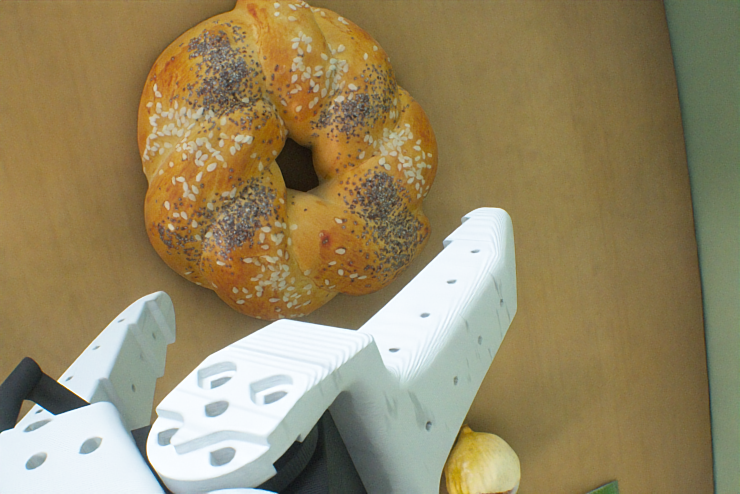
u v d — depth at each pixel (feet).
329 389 0.306
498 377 0.912
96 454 0.297
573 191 0.911
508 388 0.919
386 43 0.798
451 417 0.392
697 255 1.005
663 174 0.960
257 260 0.690
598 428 0.983
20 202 0.689
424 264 0.853
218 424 0.291
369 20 0.787
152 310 0.544
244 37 0.676
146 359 0.522
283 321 0.364
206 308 0.771
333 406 0.348
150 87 0.680
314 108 0.693
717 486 1.096
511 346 0.911
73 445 0.307
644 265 0.969
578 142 0.904
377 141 0.721
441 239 0.856
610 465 1.002
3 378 0.706
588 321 0.949
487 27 0.837
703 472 1.076
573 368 0.951
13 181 0.684
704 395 1.050
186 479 0.277
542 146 0.886
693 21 0.900
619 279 0.957
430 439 0.374
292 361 0.317
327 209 0.717
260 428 0.281
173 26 0.716
